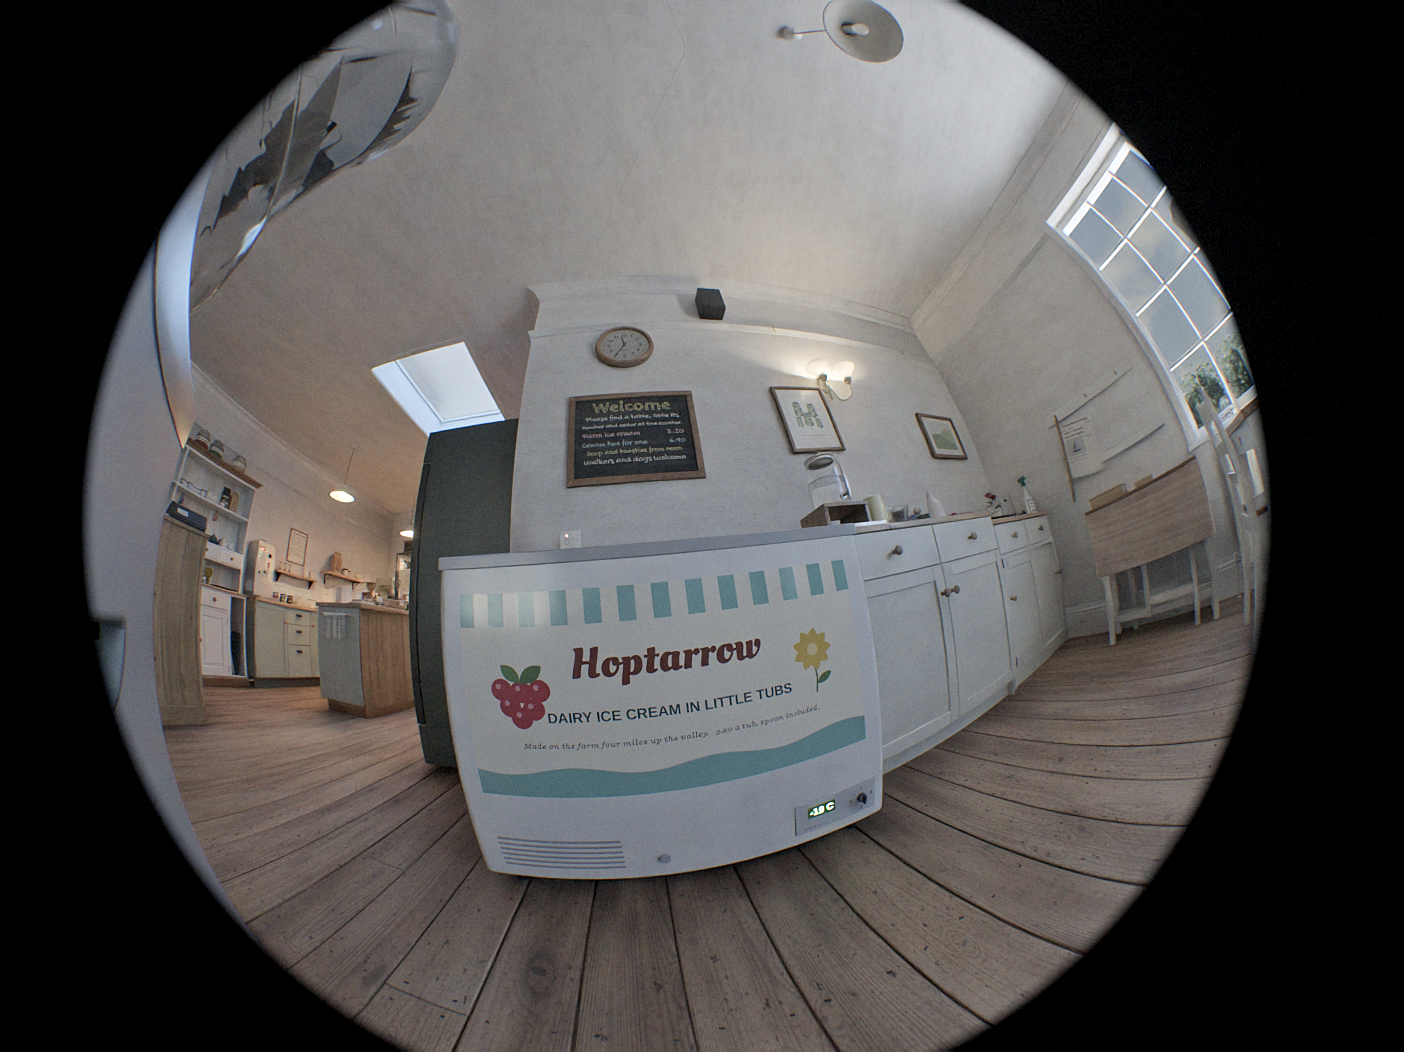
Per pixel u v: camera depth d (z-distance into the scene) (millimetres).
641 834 523
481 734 555
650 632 670
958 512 1665
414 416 2689
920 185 982
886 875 359
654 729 607
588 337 1728
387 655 1978
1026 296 1051
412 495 4202
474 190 984
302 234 589
